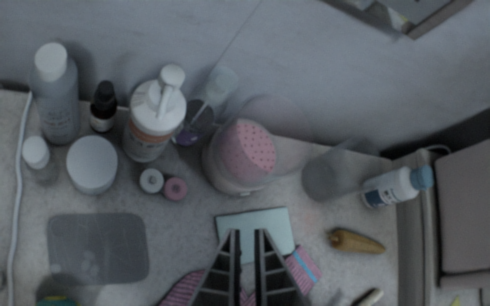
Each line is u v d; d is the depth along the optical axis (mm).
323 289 465
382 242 540
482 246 419
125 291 352
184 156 432
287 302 119
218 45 377
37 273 310
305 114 550
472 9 268
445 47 343
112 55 385
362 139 649
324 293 463
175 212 406
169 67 266
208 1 304
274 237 450
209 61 408
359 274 500
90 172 333
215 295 113
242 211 445
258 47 380
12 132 336
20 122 344
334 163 537
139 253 371
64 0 277
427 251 519
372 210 548
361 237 489
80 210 355
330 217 505
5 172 321
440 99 470
